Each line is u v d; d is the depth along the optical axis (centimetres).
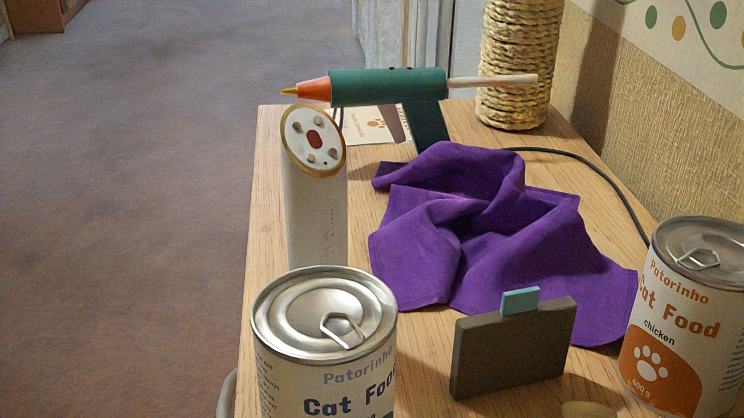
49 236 197.7
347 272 37.1
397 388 43.9
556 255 54.0
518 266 52.7
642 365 42.0
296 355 31.1
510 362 42.6
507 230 58.9
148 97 291.0
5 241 195.1
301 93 65.2
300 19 398.5
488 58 75.9
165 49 347.2
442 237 54.2
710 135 56.8
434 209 57.0
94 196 218.0
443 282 51.7
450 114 82.8
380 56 282.0
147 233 199.9
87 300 172.8
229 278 181.7
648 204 67.6
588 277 54.1
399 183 65.0
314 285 36.2
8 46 348.2
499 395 43.5
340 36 370.7
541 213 58.3
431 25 188.6
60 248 192.5
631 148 70.5
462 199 58.3
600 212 63.3
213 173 232.6
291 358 31.1
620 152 73.0
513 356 42.4
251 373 44.9
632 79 69.6
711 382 39.9
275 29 380.3
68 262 186.8
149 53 341.4
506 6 71.3
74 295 174.4
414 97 66.6
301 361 31.1
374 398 33.7
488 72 76.5
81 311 169.0
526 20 71.4
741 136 52.8
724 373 39.5
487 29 75.5
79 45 351.0
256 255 56.5
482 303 51.2
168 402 143.9
